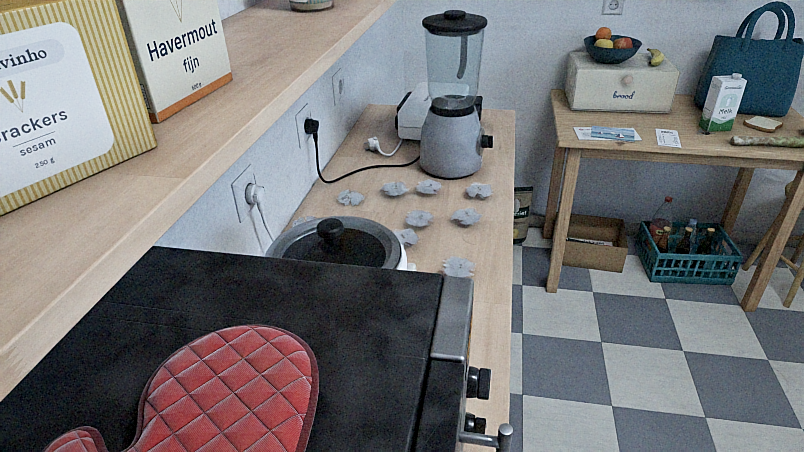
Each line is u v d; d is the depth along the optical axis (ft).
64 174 1.204
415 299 1.642
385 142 4.989
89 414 1.310
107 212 1.119
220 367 1.313
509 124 5.267
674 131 6.233
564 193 6.644
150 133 1.362
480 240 3.597
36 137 1.131
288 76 1.876
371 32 5.836
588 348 6.638
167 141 1.426
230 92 1.750
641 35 7.041
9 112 1.073
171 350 1.488
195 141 1.419
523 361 6.495
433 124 4.175
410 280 1.720
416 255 3.475
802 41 6.219
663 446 5.455
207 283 1.738
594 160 8.140
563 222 6.874
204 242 2.771
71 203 1.156
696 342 6.657
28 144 1.121
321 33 2.405
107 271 0.998
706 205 8.187
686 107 6.879
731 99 5.992
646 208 8.413
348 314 1.594
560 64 7.454
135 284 1.743
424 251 3.510
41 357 0.859
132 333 1.550
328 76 4.524
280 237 2.721
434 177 4.375
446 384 1.369
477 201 4.031
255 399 1.228
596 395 6.031
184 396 1.240
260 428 1.161
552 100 7.246
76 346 1.510
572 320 7.067
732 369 6.271
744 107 6.554
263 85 1.800
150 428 1.173
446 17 3.814
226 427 1.165
